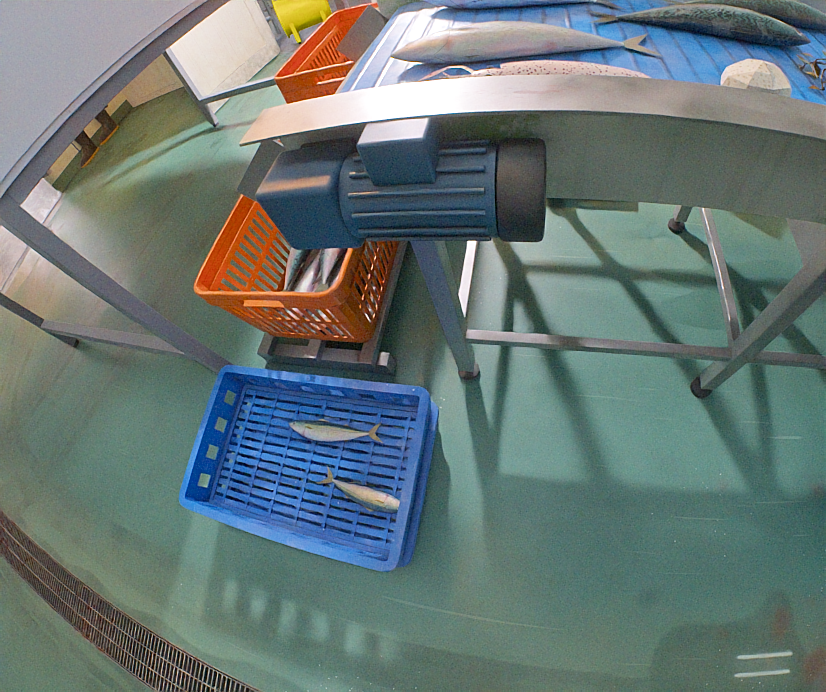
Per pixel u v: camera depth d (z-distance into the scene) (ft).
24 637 2.993
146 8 2.040
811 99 1.105
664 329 3.291
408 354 3.723
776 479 2.489
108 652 2.837
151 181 6.816
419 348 3.728
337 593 2.862
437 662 2.481
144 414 4.102
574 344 2.647
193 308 4.685
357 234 1.480
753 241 3.468
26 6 1.240
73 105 1.814
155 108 9.309
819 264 1.406
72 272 2.116
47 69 1.544
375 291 3.609
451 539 2.906
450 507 3.023
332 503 2.889
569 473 2.946
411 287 4.067
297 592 2.915
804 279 1.535
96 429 4.184
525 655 2.389
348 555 2.386
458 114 1.114
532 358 3.448
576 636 2.377
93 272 2.274
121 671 2.723
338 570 2.950
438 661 2.484
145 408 4.139
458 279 3.991
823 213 1.245
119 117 9.864
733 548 2.366
